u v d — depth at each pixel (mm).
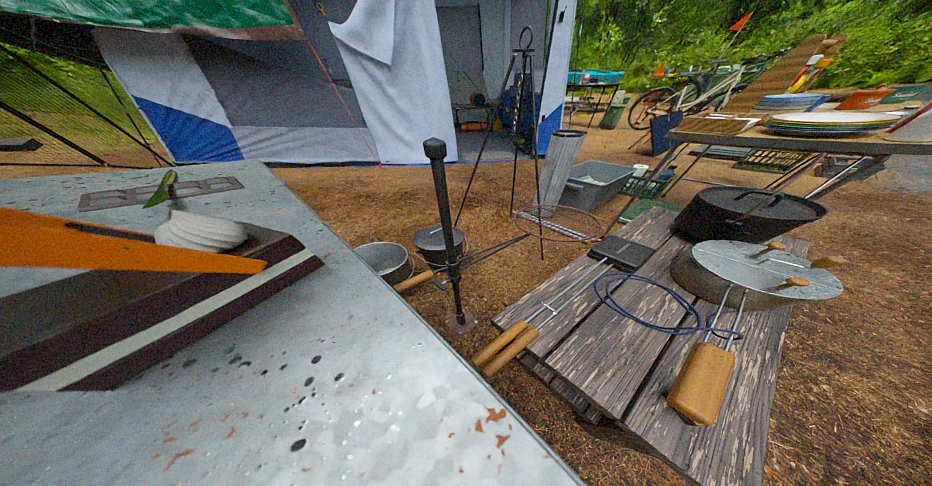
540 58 2567
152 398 107
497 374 748
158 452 93
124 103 3330
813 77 994
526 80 2972
